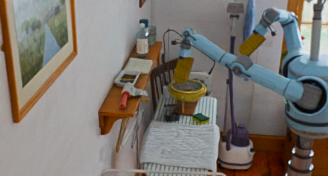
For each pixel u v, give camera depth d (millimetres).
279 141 4106
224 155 3832
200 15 3767
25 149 1397
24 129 1379
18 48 1283
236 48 3839
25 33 1323
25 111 1336
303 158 2799
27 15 1329
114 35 2502
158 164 2418
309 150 2797
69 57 1724
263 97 3982
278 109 4009
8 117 1265
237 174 3848
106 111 2249
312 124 2596
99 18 2162
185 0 3733
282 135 4103
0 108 1214
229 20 3753
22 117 1315
